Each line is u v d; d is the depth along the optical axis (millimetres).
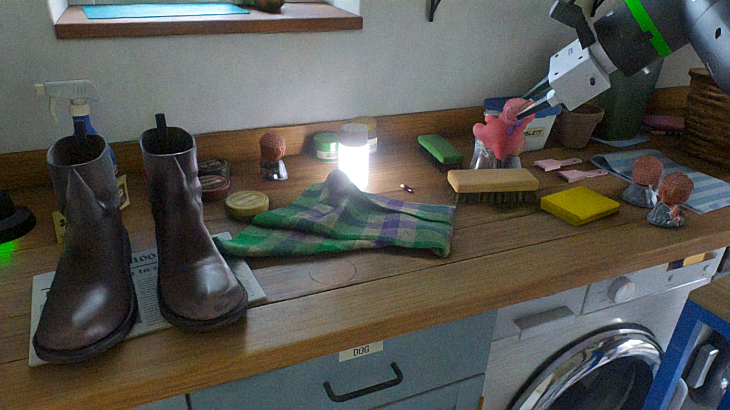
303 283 762
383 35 1183
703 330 1223
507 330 912
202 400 675
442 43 1251
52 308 605
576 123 1252
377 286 761
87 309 601
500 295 769
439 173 1138
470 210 986
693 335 862
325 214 919
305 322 685
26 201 960
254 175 1097
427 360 820
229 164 1086
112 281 650
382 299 734
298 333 666
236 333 662
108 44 975
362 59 1189
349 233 865
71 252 654
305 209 935
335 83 1189
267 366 650
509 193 1032
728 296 832
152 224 900
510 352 952
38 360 602
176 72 1044
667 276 1042
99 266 653
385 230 872
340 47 1155
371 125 1169
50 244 833
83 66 975
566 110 1329
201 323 626
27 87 955
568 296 938
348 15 1124
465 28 1257
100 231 672
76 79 896
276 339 654
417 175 1124
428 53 1248
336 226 866
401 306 721
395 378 762
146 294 717
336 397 726
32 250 817
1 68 926
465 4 1229
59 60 956
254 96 1129
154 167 703
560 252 862
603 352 1004
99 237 671
